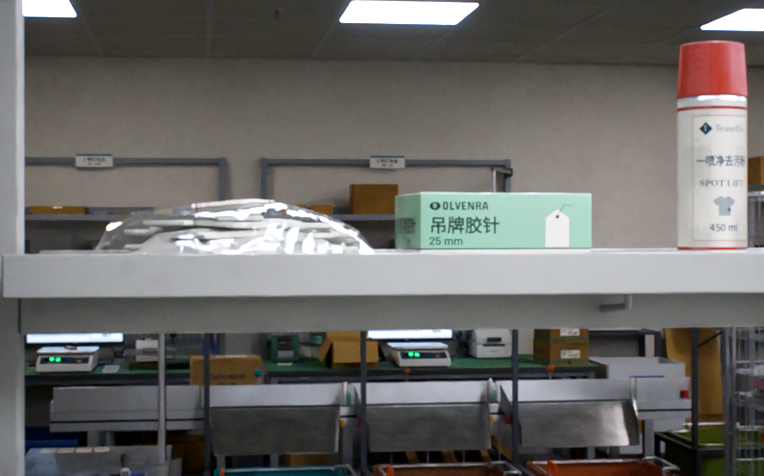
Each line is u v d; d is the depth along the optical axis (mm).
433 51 7905
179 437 7977
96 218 7646
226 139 8164
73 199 8041
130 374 7277
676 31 7138
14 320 1169
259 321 1198
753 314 1260
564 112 8448
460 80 8359
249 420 5737
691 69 1287
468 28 7025
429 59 8266
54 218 7614
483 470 5659
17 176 1170
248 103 8182
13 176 1169
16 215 1170
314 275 1092
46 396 8017
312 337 8102
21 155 1189
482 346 8055
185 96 8131
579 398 6019
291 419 5762
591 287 1123
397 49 7816
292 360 7815
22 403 1193
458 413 5875
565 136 8449
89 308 1178
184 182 8129
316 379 7449
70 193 8039
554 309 1234
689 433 6596
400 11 6459
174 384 7365
